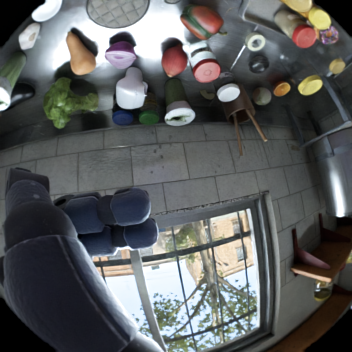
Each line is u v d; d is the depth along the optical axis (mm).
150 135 528
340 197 396
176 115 400
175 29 255
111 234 66
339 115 629
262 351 342
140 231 66
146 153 508
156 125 543
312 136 767
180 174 513
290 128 720
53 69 259
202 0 180
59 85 274
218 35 278
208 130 584
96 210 58
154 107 496
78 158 455
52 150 437
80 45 213
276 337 381
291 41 262
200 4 191
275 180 595
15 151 394
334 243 477
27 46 127
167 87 418
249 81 462
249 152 600
